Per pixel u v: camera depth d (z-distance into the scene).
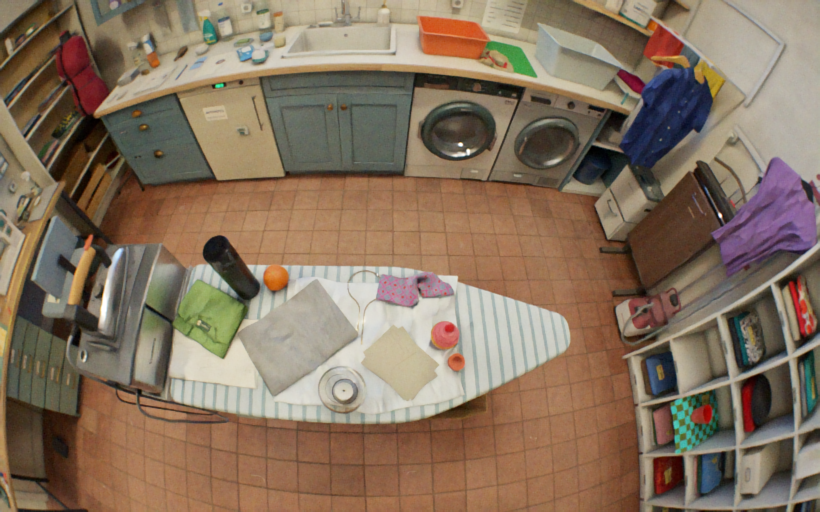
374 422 0.610
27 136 0.709
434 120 1.643
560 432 1.421
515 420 1.445
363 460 1.294
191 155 1.677
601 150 2.151
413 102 1.579
